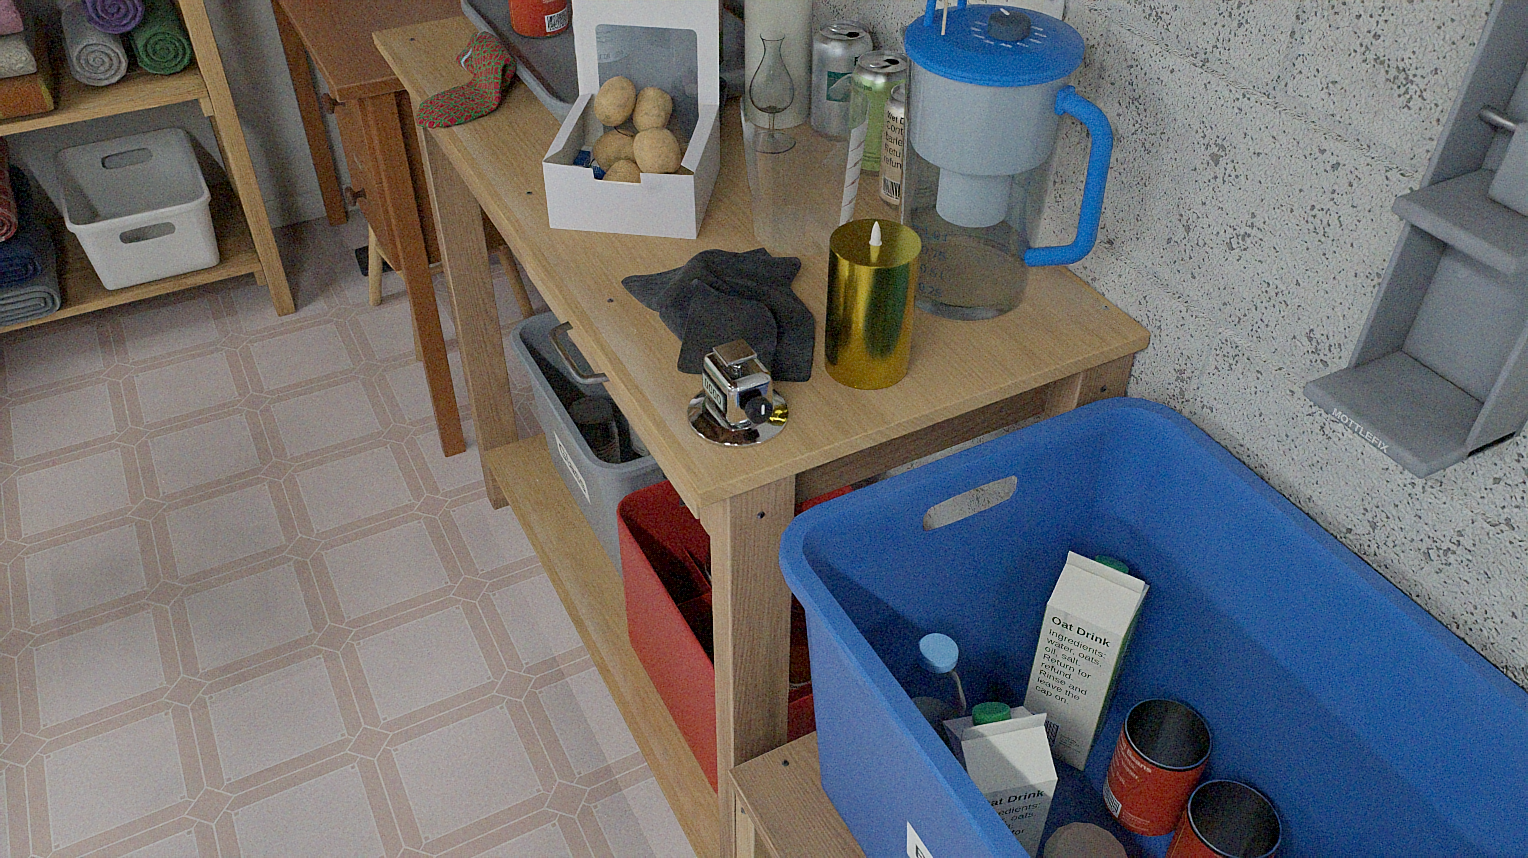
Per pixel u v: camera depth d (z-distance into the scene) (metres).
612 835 1.673
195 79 2.286
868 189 1.308
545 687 1.862
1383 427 0.807
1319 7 0.858
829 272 1.002
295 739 1.789
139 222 2.353
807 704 1.366
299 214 2.881
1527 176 0.715
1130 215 1.093
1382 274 0.877
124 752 1.772
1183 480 1.064
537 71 1.521
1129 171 1.077
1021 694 1.238
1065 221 1.177
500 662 1.898
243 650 1.914
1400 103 0.825
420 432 2.315
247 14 2.581
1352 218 0.885
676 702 1.595
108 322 2.580
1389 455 0.799
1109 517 1.147
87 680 1.869
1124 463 1.110
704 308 1.050
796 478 1.069
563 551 1.887
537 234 1.235
